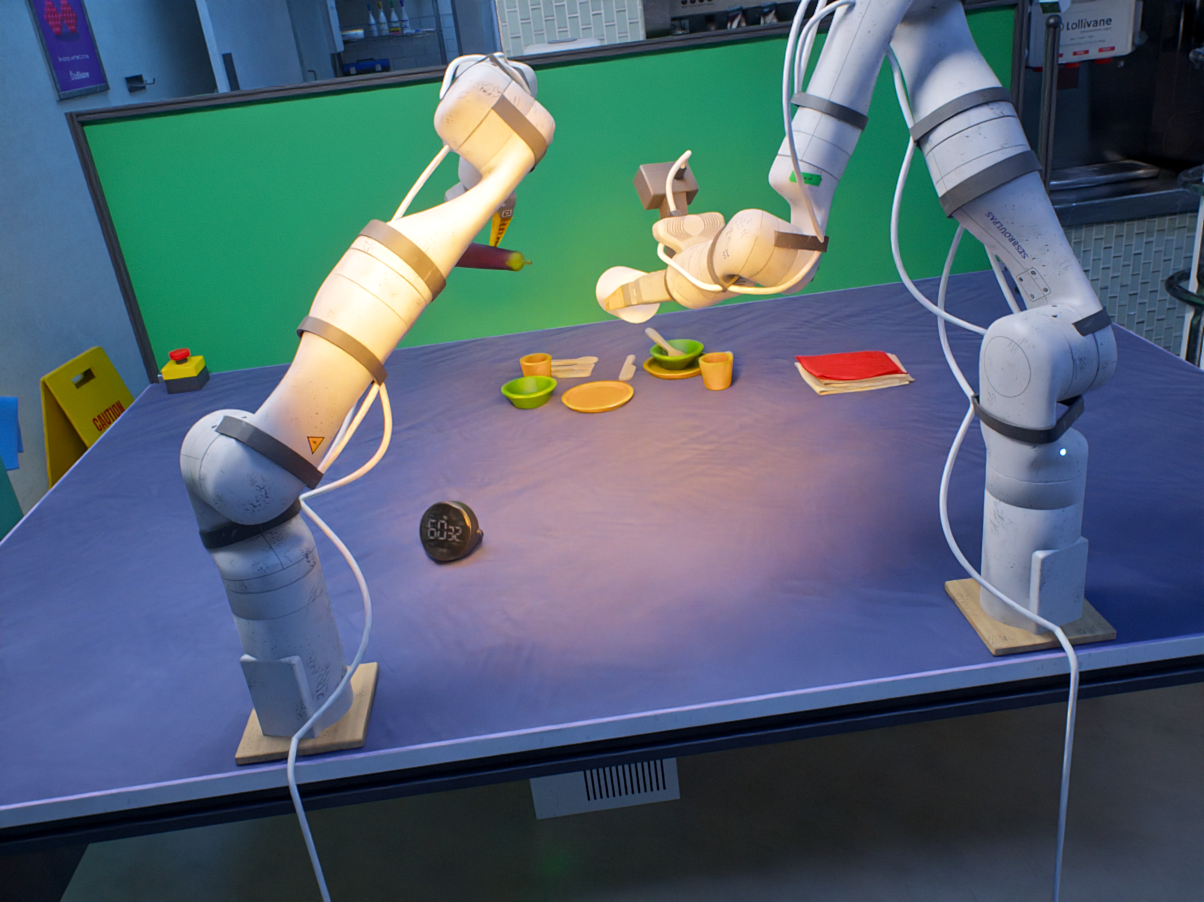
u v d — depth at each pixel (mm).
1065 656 1004
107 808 985
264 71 4863
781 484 1402
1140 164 2553
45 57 3440
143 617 1271
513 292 2146
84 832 1007
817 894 1386
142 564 1401
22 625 1287
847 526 1278
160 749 1029
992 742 1611
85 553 1452
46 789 993
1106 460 1359
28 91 3309
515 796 1621
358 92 1964
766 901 1385
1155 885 1340
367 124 1989
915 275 2201
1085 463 968
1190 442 1379
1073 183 2479
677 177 1219
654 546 1287
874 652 1040
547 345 2080
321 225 2059
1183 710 1629
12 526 2134
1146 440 1399
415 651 1135
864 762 1602
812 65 2011
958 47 996
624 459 1535
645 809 1564
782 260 1022
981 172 940
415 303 953
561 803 1559
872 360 1760
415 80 1964
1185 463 1328
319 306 926
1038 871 1380
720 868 1445
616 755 1021
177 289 2088
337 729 1008
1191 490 1264
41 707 1120
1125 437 1414
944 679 1003
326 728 1012
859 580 1164
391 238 936
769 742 1030
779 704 999
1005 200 943
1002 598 1015
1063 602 1017
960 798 1513
